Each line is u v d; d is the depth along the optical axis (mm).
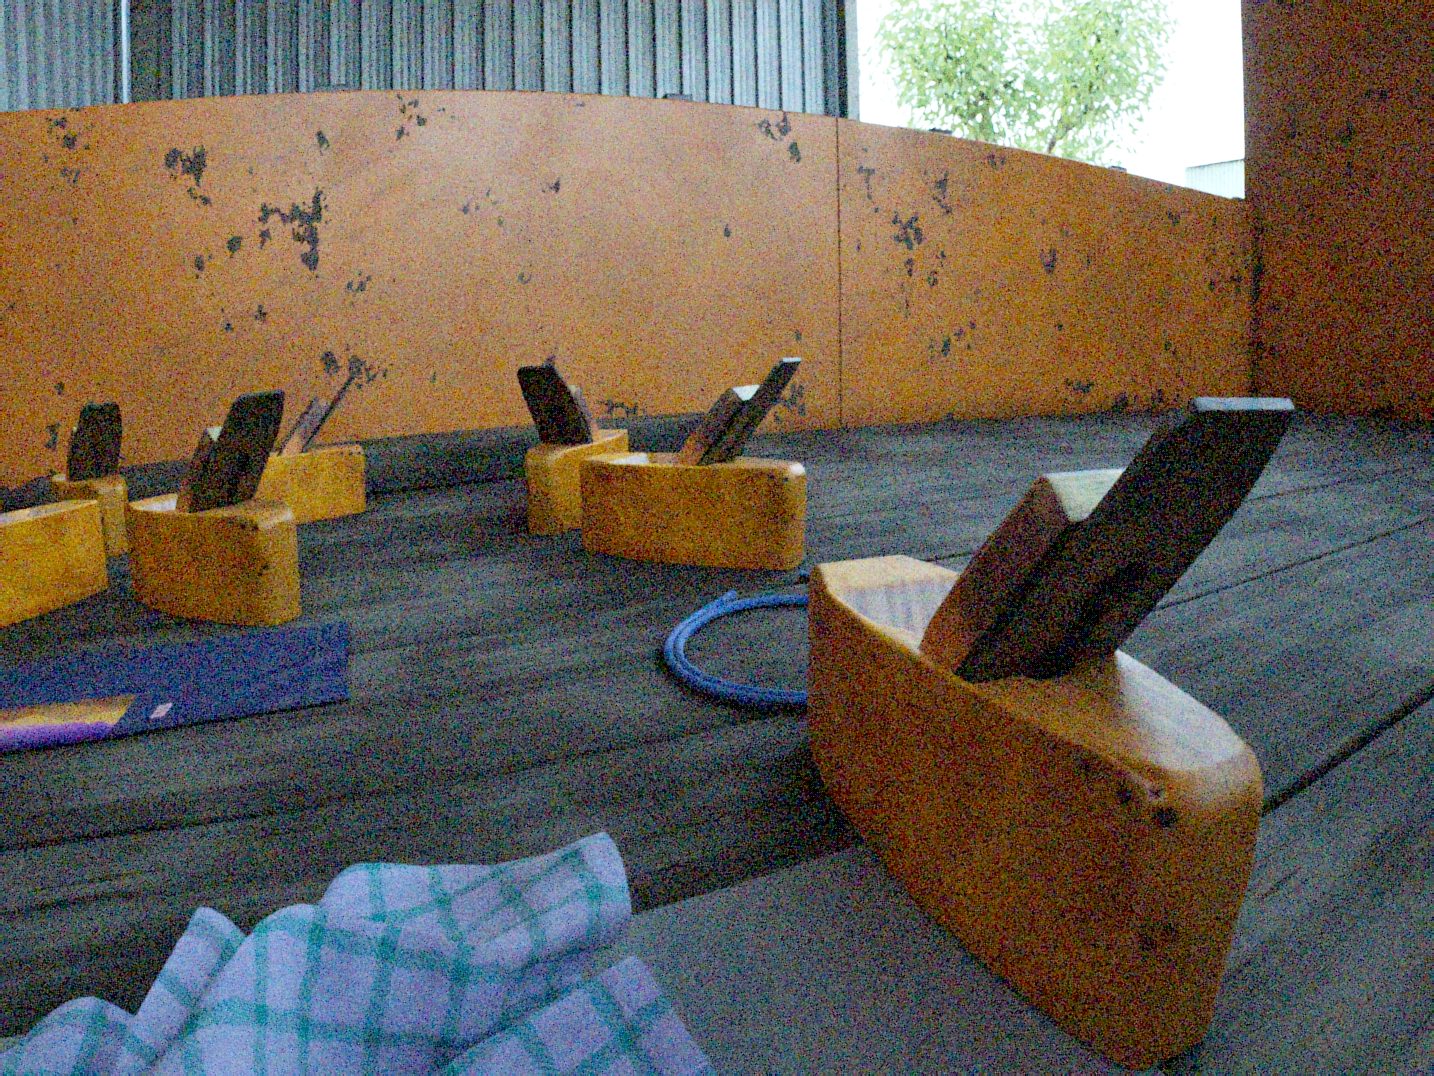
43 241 1047
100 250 1087
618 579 621
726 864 272
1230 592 521
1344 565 565
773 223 1544
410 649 483
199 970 172
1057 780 187
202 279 1161
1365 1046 162
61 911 226
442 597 586
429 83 4572
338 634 500
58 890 237
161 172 1109
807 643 476
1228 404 149
